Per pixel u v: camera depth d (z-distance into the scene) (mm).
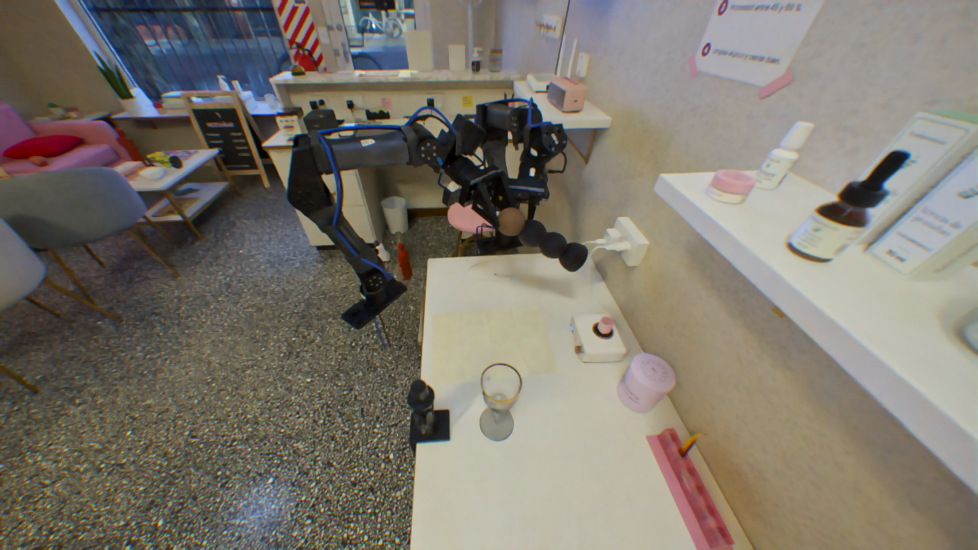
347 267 2123
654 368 598
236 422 1350
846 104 342
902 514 314
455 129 644
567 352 748
